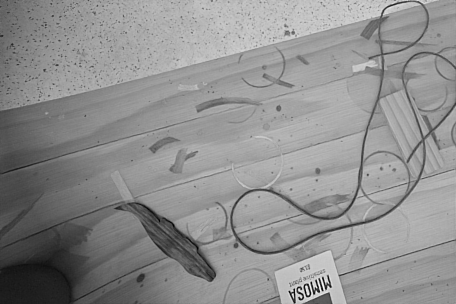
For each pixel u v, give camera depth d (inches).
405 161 19.56
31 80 51.72
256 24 53.95
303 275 18.08
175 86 20.85
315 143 19.91
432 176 19.41
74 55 52.70
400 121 19.88
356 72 21.03
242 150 19.83
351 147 19.84
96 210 19.12
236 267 18.26
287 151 19.80
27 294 17.73
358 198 19.12
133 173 19.54
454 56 21.27
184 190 19.27
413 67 21.10
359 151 19.78
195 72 21.08
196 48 52.93
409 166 19.22
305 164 19.61
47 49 52.94
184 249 18.35
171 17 54.31
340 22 53.98
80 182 19.47
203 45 53.05
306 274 18.09
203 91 20.76
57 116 20.43
